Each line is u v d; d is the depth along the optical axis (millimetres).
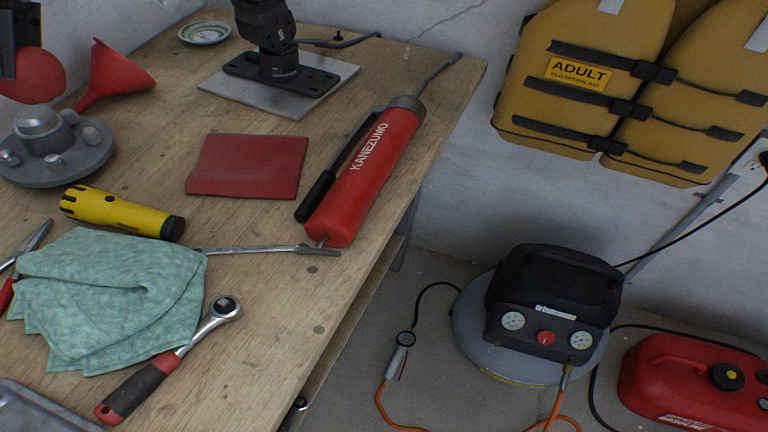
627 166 996
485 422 1312
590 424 1321
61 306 525
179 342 515
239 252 633
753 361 1300
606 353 1468
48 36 740
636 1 717
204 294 585
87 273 533
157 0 924
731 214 1124
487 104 1106
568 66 846
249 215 678
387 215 694
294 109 814
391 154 706
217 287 602
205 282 605
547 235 1419
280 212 685
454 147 1251
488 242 1540
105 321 523
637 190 1166
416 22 986
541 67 870
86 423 456
